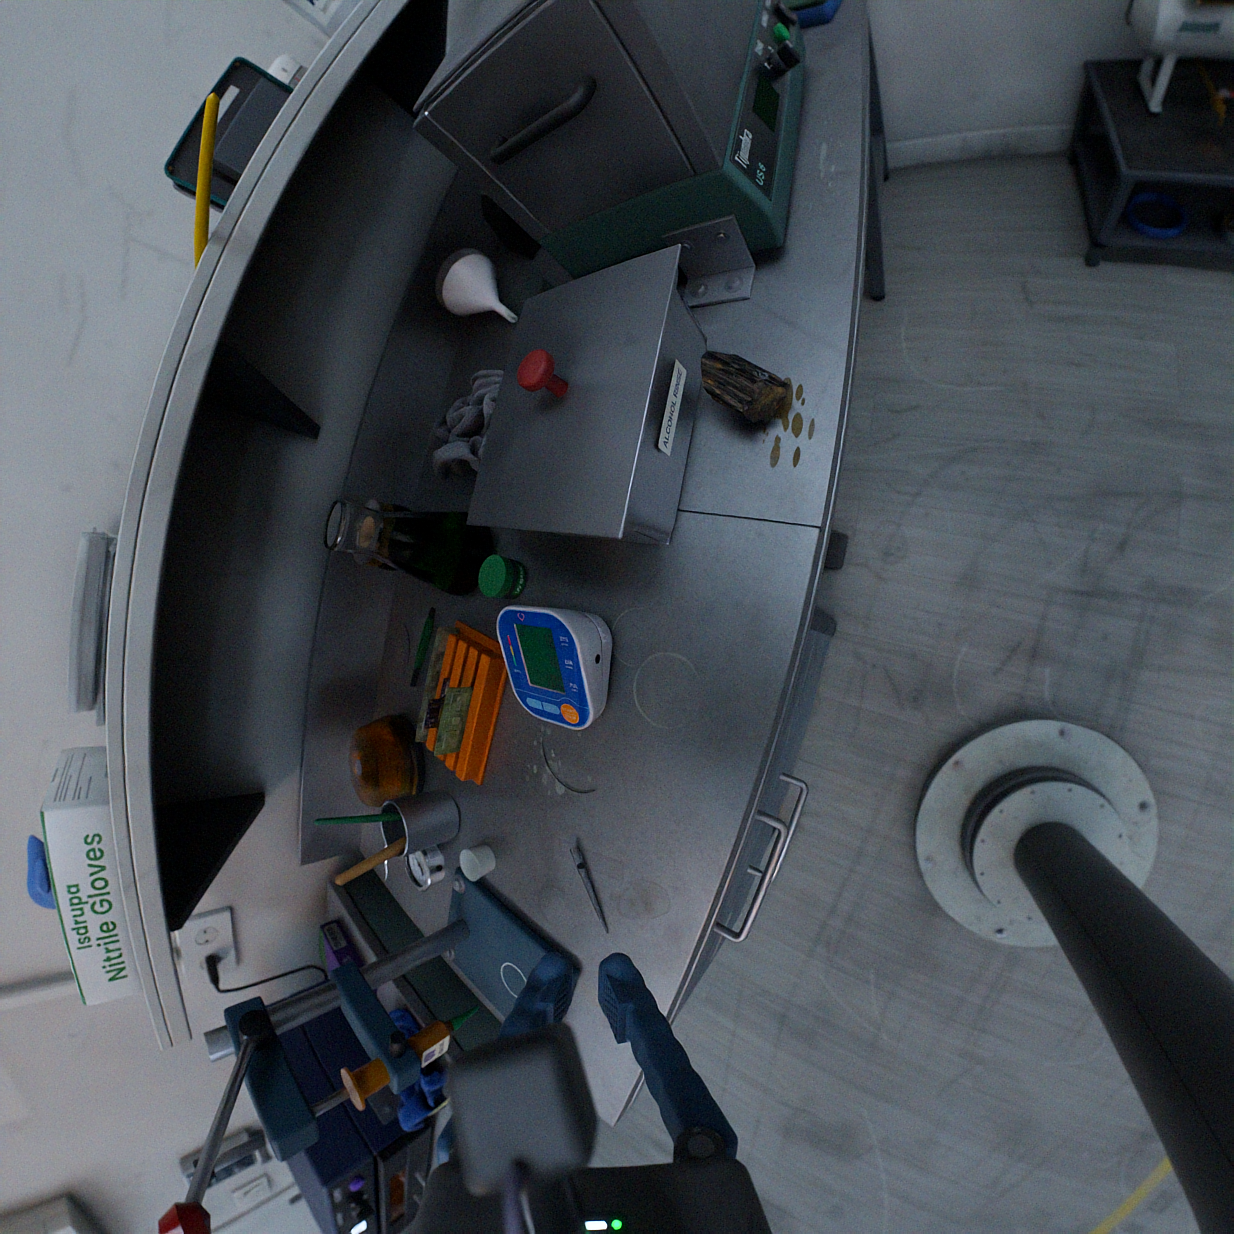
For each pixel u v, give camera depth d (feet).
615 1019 0.544
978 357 2.715
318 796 1.832
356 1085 0.691
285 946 1.805
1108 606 2.100
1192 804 1.571
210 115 0.410
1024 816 1.992
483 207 1.606
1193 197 1.361
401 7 0.672
